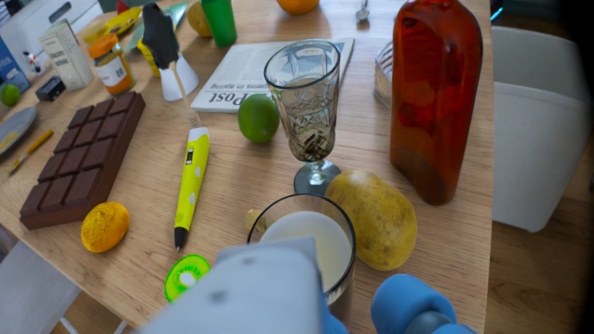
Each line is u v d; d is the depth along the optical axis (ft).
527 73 3.013
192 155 1.536
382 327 0.365
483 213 1.041
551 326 2.644
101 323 4.353
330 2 2.385
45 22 4.944
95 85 2.838
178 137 1.892
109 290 1.350
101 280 1.399
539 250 3.108
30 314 2.762
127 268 1.395
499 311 2.932
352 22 2.097
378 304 0.379
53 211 1.676
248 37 2.429
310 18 2.313
